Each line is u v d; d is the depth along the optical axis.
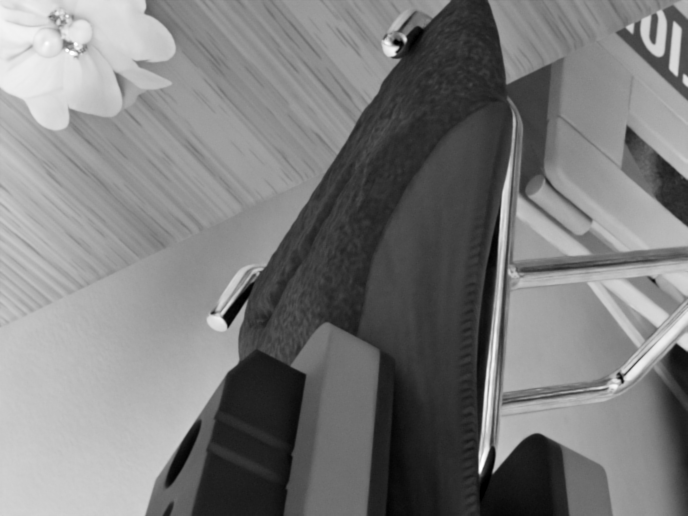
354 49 0.320
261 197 0.358
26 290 0.389
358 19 0.314
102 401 0.613
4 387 0.560
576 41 0.316
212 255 0.748
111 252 0.376
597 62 0.676
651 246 0.658
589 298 1.349
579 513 0.112
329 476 0.098
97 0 0.294
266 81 0.329
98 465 0.593
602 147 0.655
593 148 0.649
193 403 0.676
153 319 0.674
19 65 0.307
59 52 0.303
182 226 0.367
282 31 0.317
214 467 0.098
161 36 0.300
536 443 0.121
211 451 0.100
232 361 0.723
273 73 0.327
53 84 0.312
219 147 0.345
